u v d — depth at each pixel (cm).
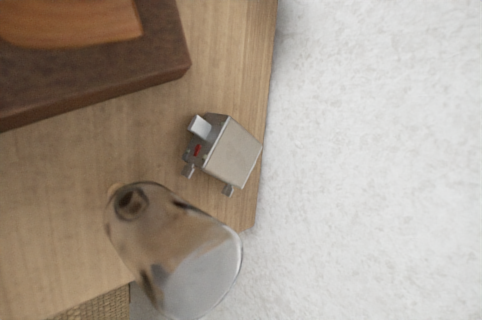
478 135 14.3
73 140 12.6
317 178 22.9
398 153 17.7
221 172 17.4
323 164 22.3
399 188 17.9
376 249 19.6
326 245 23.0
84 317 34.4
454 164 15.4
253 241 30.4
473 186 14.8
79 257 14.2
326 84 21.2
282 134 25.3
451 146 15.4
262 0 20.2
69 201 13.1
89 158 13.4
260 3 20.2
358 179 20.1
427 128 16.2
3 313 11.9
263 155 27.6
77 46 10.4
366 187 19.7
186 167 17.1
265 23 21.2
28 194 11.7
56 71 9.8
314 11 21.2
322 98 21.6
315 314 24.7
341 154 21.0
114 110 13.8
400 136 17.5
